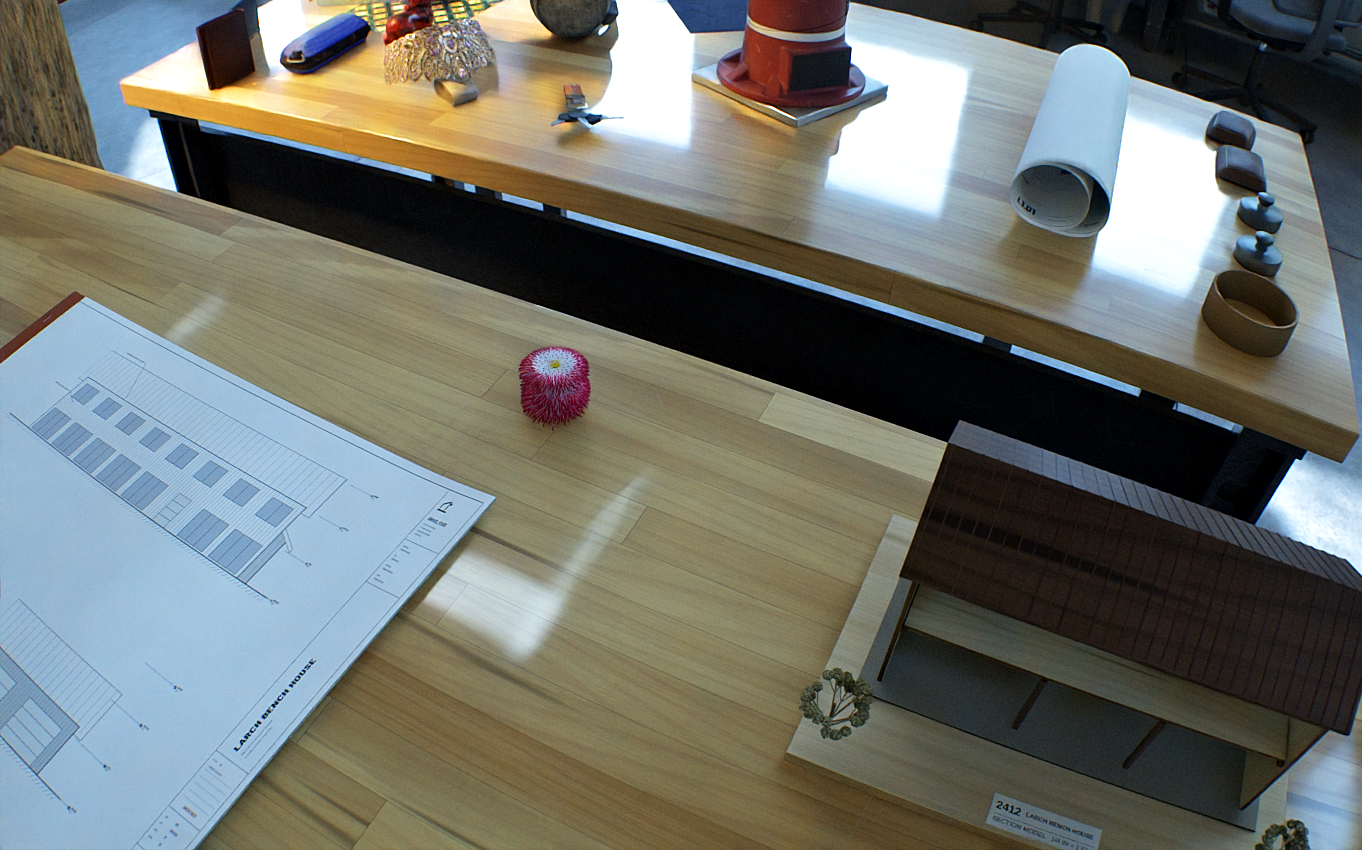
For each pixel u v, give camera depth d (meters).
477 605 0.658
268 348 0.855
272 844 0.518
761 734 0.592
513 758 0.574
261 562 0.672
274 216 1.507
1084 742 0.570
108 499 0.709
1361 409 1.979
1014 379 1.067
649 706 0.605
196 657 0.608
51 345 0.851
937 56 1.411
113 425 0.772
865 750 0.572
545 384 0.751
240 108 1.259
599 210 1.092
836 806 0.556
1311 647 0.454
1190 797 0.536
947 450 0.534
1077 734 0.575
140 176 2.619
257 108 1.244
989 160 1.159
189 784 0.535
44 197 1.083
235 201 1.532
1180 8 3.416
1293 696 0.449
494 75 1.303
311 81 1.305
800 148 1.154
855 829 0.545
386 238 1.410
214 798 0.528
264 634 0.626
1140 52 3.599
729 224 1.023
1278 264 0.995
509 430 0.785
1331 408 0.837
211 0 3.874
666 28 1.447
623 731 0.591
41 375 0.818
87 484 0.719
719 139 1.165
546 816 0.547
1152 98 1.367
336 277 0.938
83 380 0.814
